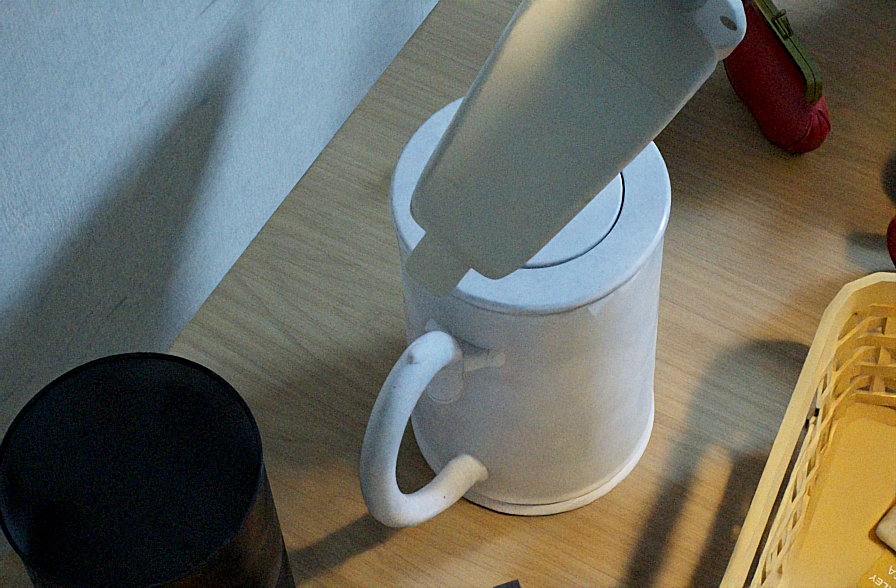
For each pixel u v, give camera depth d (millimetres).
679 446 955
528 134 535
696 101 1069
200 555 905
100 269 1371
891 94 1066
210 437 803
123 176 1344
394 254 1023
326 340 996
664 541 927
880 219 1022
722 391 970
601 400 865
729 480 943
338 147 1062
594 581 918
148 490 847
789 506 875
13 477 753
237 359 992
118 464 821
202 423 795
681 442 956
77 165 1284
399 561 927
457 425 890
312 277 1017
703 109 1066
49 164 1253
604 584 917
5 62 1161
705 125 1060
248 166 1509
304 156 1592
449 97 1078
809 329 988
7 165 1210
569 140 532
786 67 1009
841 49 1085
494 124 536
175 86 1354
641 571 920
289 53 1488
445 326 824
